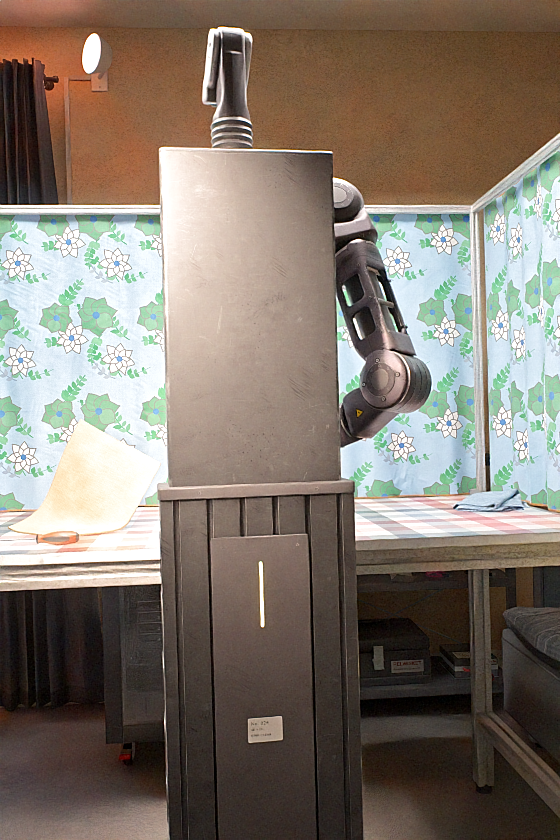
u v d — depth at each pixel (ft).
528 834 6.310
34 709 9.439
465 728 8.503
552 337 5.766
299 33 9.807
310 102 9.820
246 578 3.445
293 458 3.531
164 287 3.450
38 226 6.855
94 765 7.824
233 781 3.438
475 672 7.002
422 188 9.930
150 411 6.944
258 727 3.453
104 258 6.890
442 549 4.728
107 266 6.898
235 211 3.490
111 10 9.246
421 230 7.168
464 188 9.970
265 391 3.512
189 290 3.460
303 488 3.483
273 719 3.463
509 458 6.797
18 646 9.374
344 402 4.025
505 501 5.968
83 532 5.197
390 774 7.447
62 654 9.331
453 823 6.513
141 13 9.331
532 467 6.223
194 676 3.419
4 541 4.990
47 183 9.039
